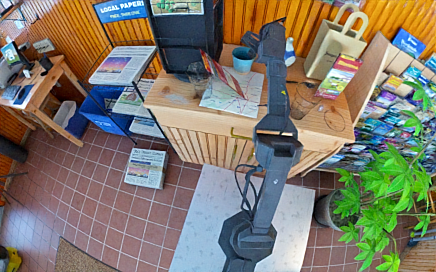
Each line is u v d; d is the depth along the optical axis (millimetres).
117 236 1024
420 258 577
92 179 1219
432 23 271
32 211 1012
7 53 641
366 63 581
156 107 596
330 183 1209
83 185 1188
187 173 1265
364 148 837
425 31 324
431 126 600
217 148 883
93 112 1246
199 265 499
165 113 653
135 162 1210
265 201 353
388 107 665
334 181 1216
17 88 758
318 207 1051
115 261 932
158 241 1031
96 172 1247
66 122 1158
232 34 726
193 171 1272
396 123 671
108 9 600
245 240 407
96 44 854
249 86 629
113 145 1364
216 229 561
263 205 358
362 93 621
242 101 596
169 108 588
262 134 372
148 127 1173
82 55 944
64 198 1119
